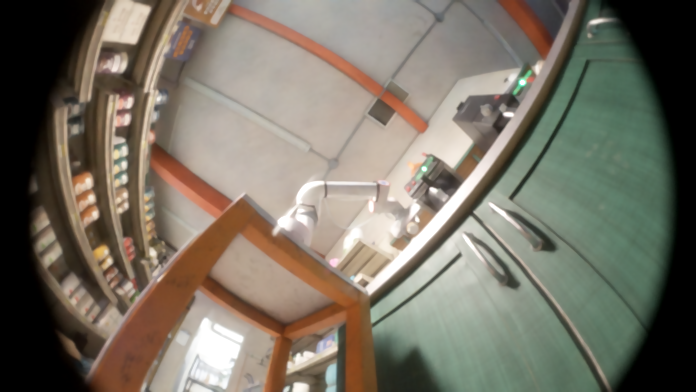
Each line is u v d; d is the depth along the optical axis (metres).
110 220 0.501
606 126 0.132
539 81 0.276
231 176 2.711
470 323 0.259
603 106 0.134
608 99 0.121
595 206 0.142
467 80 1.878
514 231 0.268
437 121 2.144
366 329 0.314
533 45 1.679
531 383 0.110
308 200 0.891
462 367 0.215
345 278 0.381
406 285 0.456
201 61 1.869
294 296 0.403
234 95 2.176
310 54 2.006
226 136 2.430
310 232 0.809
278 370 0.350
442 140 1.828
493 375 0.164
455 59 1.996
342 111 2.360
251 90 2.169
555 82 0.249
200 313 2.774
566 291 0.140
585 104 0.176
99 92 0.251
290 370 1.063
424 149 2.109
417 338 0.335
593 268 0.119
